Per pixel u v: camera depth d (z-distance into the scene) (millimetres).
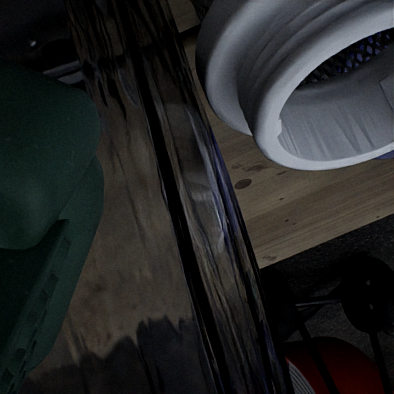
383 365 2322
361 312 2510
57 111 69
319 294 2671
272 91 136
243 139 292
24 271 66
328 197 347
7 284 64
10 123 66
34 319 65
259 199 331
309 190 337
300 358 2355
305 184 332
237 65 145
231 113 156
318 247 2374
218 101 152
